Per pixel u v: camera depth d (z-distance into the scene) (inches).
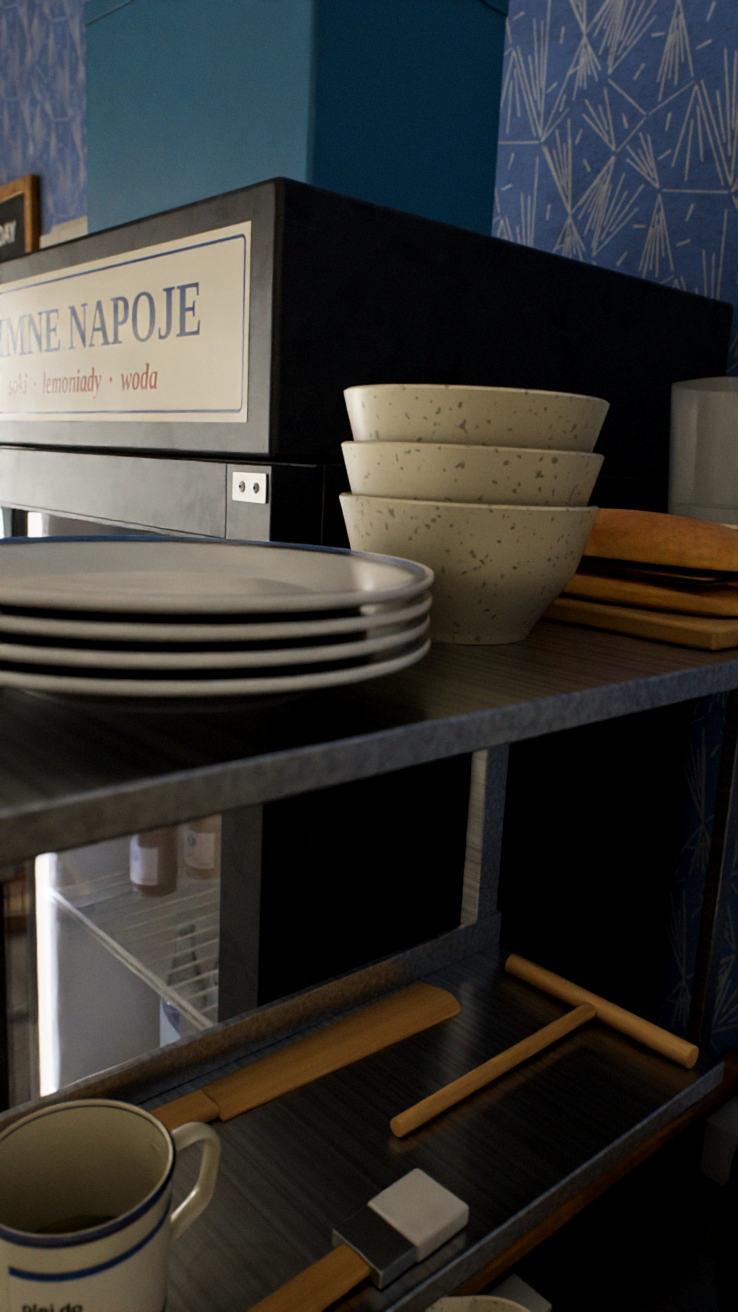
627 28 43.05
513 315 30.73
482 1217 18.00
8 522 42.66
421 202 35.08
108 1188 16.17
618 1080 22.24
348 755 11.67
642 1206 38.62
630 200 43.75
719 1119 41.08
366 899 31.03
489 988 25.88
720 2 39.82
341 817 29.62
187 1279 16.34
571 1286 35.83
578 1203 34.39
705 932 38.25
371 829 30.60
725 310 38.90
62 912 48.52
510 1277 32.57
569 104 45.65
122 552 16.80
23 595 10.45
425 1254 16.95
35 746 10.77
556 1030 23.41
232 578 15.95
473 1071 21.64
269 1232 17.41
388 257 26.96
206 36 34.08
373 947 31.66
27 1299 13.38
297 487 26.27
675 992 46.01
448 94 35.13
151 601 10.42
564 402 16.44
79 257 32.51
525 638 18.89
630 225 43.88
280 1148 19.53
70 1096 19.47
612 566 20.71
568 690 14.74
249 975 28.87
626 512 21.07
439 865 33.16
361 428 17.66
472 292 29.35
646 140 42.88
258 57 32.35
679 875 45.23
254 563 16.74
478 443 16.41
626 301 34.49
